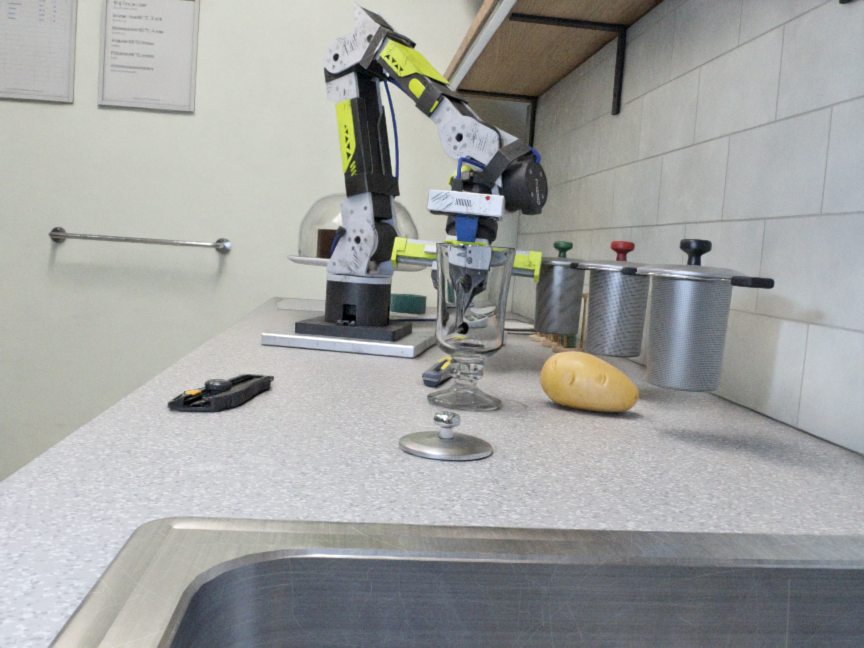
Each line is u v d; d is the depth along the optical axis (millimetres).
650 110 1168
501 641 375
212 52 1934
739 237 878
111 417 601
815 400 718
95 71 1910
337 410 687
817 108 739
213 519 389
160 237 1968
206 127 1951
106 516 393
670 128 1090
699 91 1002
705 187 971
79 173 1931
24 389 1972
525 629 376
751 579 388
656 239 1119
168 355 2001
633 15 1235
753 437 694
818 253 726
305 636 364
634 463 575
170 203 1962
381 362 994
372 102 1142
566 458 576
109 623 280
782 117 801
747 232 861
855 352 664
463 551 376
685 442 656
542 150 1831
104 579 312
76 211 1940
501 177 981
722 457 612
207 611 330
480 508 449
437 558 371
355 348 1057
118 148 1935
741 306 865
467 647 374
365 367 943
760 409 813
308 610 364
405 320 1565
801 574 391
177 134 1946
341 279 1114
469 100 2011
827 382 701
